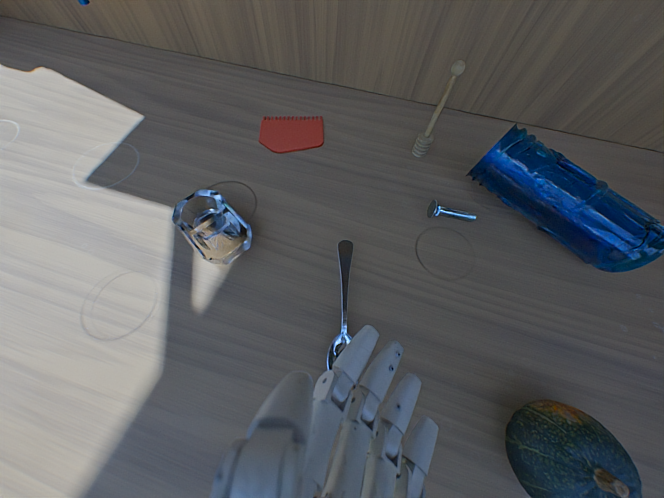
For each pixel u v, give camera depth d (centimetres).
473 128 35.1
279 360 22.0
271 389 21.0
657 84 27.7
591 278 25.7
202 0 34.1
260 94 37.8
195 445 19.3
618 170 32.1
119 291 24.5
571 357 22.4
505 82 31.8
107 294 24.3
